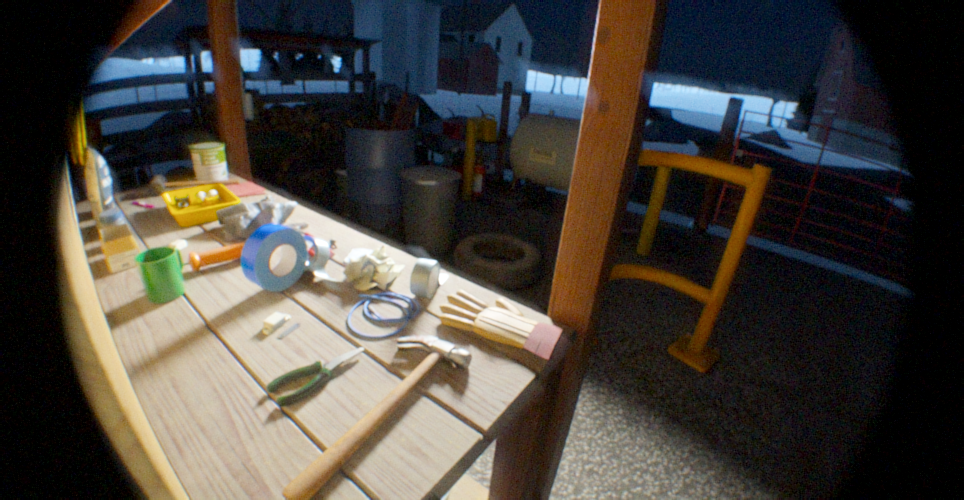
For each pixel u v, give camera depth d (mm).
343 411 524
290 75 5031
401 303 788
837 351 2114
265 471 423
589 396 1706
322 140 5282
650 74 591
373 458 462
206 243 958
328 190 4201
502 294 2466
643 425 1566
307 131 5022
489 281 2455
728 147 3475
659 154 1802
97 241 900
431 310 776
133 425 147
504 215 3918
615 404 1670
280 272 789
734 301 2629
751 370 1931
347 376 588
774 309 2557
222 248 853
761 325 2355
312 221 1159
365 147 2833
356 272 855
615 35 563
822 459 1376
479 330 700
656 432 1533
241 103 1549
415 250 2917
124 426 141
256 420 488
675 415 1624
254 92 4232
